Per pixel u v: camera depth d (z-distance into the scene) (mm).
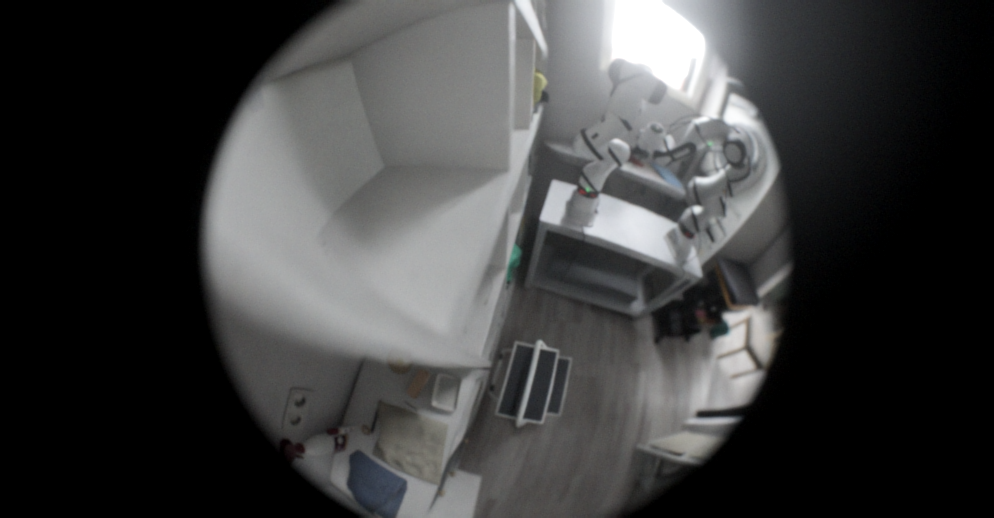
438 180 349
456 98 256
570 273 1198
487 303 590
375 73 211
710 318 691
